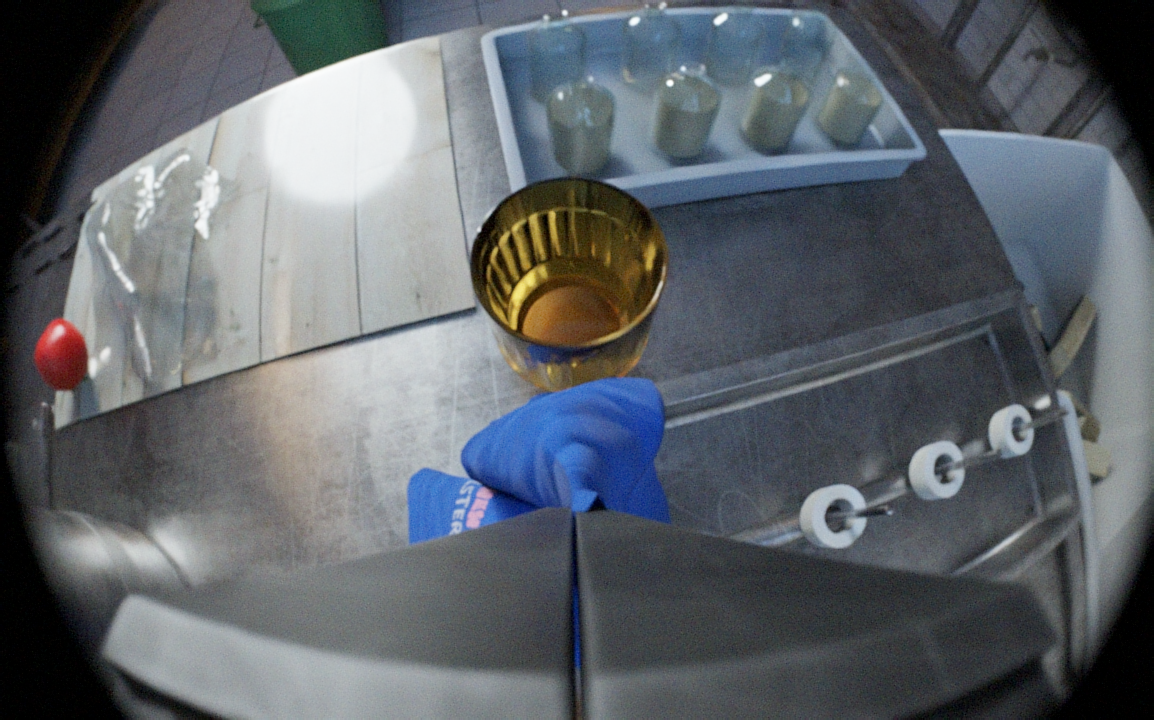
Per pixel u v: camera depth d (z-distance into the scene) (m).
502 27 0.416
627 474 0.155
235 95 1.594
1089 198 0.576
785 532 0.258
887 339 0.271
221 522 0.279
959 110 1.217
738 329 0.325
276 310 0.322
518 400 0.310
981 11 1.504
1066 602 0.257
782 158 0.321
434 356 0.318
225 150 0.371
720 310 0.329
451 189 0.351
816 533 0.239
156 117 1.601
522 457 0.147
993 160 0.502
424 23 1.675
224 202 0.352
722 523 0.278
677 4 0.432
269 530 0.280
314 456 0.296
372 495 0.291
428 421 0.305
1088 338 0.650
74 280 0.333
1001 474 0.283
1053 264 0.714
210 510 0.281
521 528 0.072
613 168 0.357
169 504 0.280
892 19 1.356
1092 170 0.541
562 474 0.114
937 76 1.264
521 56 0.385
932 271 0.343
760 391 0.292
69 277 0.339
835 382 0.303
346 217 0.345
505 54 0.379
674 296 0.332
